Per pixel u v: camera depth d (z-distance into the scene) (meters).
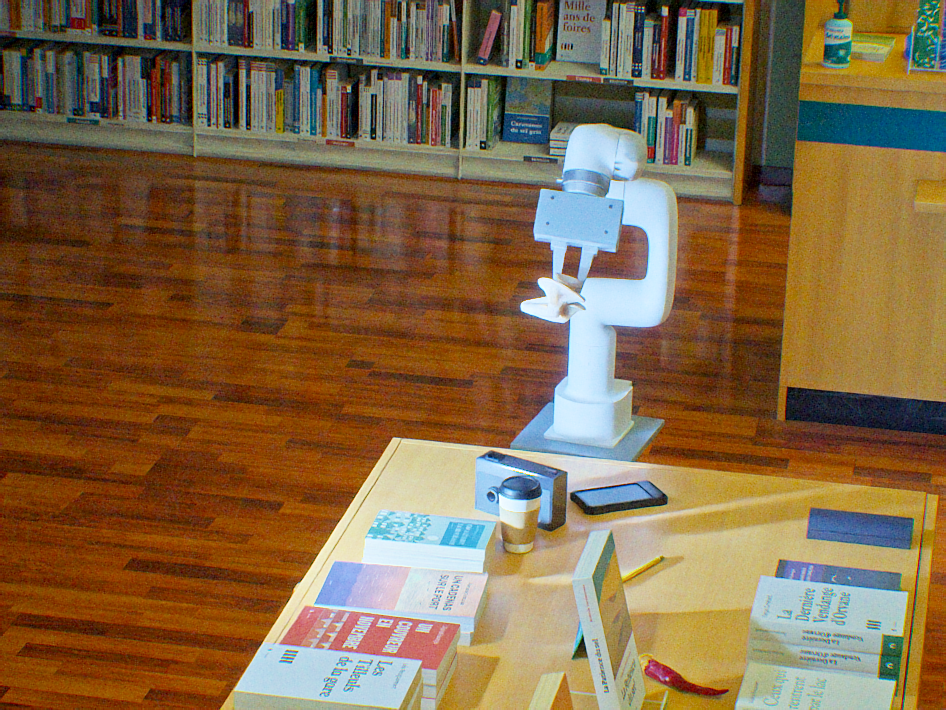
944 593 5.790
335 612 3.633
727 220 8.339
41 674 5.300
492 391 6.863
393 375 6.951
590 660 3.380
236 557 5.853
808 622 3.582
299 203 8.370
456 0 8.548
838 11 6.377
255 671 3.368
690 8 8.381
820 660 3.588
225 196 8.416
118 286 7.558
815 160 6.467
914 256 6.500
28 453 6.376
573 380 4.613
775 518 4.139
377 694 3.318
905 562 3.998
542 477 4.045
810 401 6.710
